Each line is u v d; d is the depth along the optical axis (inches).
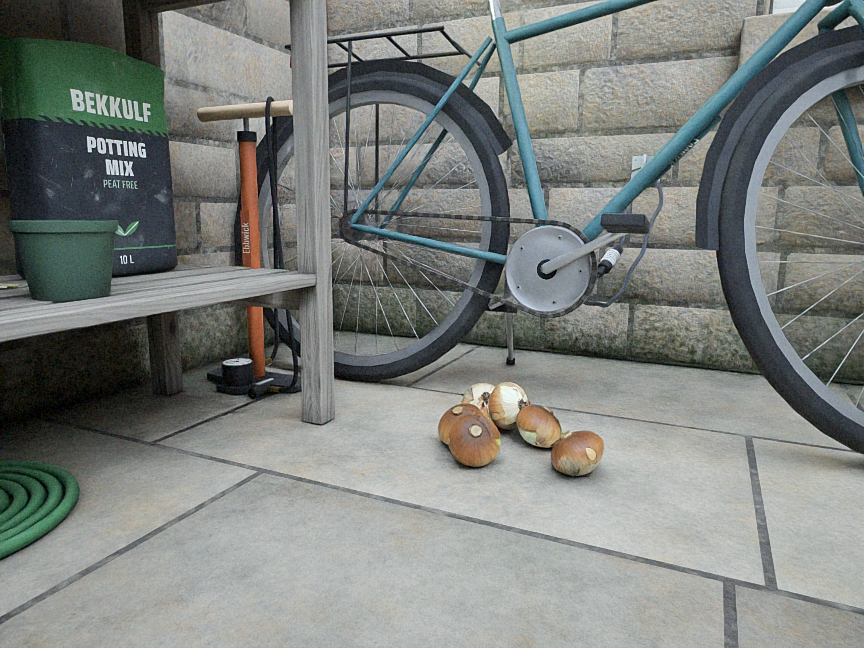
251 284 35.98
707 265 59.12
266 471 36.28
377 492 33.55
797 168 54.79
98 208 37.48
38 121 34.33
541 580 25.55
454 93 51.58
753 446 40.83
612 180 61.65
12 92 34.45
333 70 73.23
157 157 41.13
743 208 36.73
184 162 55.68
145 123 40.11
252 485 34.15
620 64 59.73
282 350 67.05
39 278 28.40
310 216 41.21
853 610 23.99
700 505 32.25
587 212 63.16
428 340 51.86
